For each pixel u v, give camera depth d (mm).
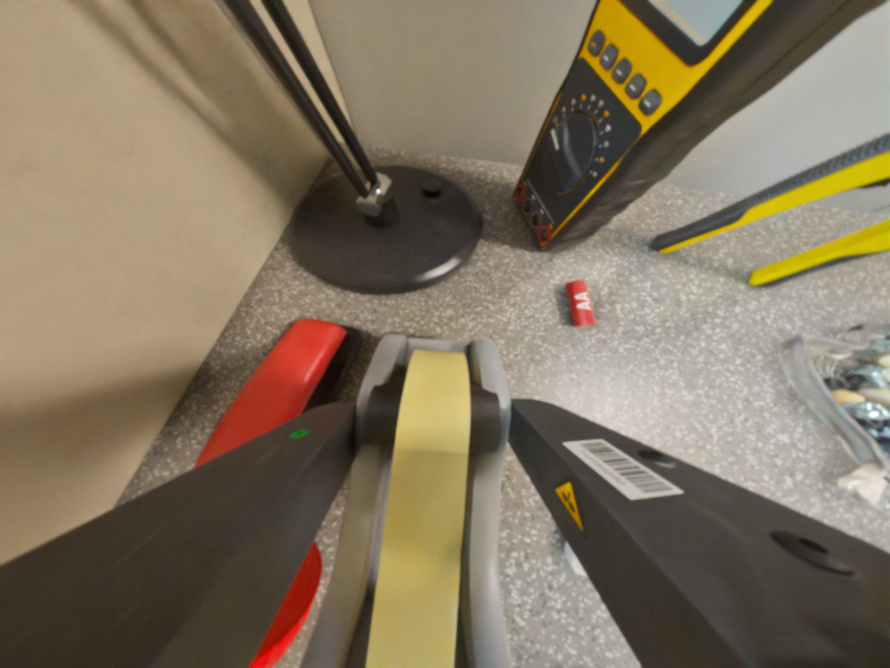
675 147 105
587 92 115
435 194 198
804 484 152
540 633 135
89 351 124
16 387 106
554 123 140
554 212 166
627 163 110
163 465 164
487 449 78
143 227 128
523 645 134
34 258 99
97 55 98
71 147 99
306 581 119
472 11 158
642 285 192
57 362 115
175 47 117
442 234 188
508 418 83
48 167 96
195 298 165
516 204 208
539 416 75
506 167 229
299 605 108
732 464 156
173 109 124
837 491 150
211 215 157
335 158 129
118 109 107
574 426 68
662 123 92
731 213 150
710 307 185
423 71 197
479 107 215
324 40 190
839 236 200
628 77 98
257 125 166
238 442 114
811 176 119
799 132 186
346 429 77
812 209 208
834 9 62
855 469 153
